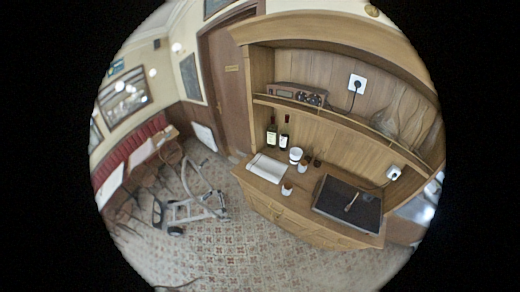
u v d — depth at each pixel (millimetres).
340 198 535
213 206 1420
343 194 551
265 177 714
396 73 190
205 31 657
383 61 168
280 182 694
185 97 1839
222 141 1876
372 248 743
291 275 754
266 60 528
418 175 228
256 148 837
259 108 680
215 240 1061
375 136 343
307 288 587
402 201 296
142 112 1371
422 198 359
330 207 505
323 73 478
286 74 603
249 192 883
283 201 600
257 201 924
